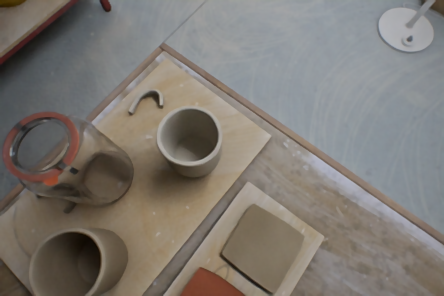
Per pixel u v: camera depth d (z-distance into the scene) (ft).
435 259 1.310
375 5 5.597
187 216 1.331
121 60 5.153
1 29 4.462
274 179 1.431
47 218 1.325
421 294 1.262
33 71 5.071
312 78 5.042
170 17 5.480
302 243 1.294
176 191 1.370
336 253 1.317
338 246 1.327
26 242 1.290
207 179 1.390
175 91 1.549
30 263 0.971
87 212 1.335
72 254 1.203
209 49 5.237
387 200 1.399
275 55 5.199
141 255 1.274
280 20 5.465
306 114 4.810
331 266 1.298
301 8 5.564
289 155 1.473
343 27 5.416
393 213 1.378
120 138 1.458
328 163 1.462
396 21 5.341
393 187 4.406
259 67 5.113
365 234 1.345
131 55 5.189
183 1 5.612
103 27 5.397
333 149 4.607
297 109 4.840
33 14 4.562
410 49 5.194
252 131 1.474
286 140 1.500
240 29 5.390
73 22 5.434
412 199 4.346
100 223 1.319
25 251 1.277
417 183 4.428
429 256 1.314
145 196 1.361
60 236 1.034
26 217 1.326
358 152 4.592
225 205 1.387
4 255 1.271
